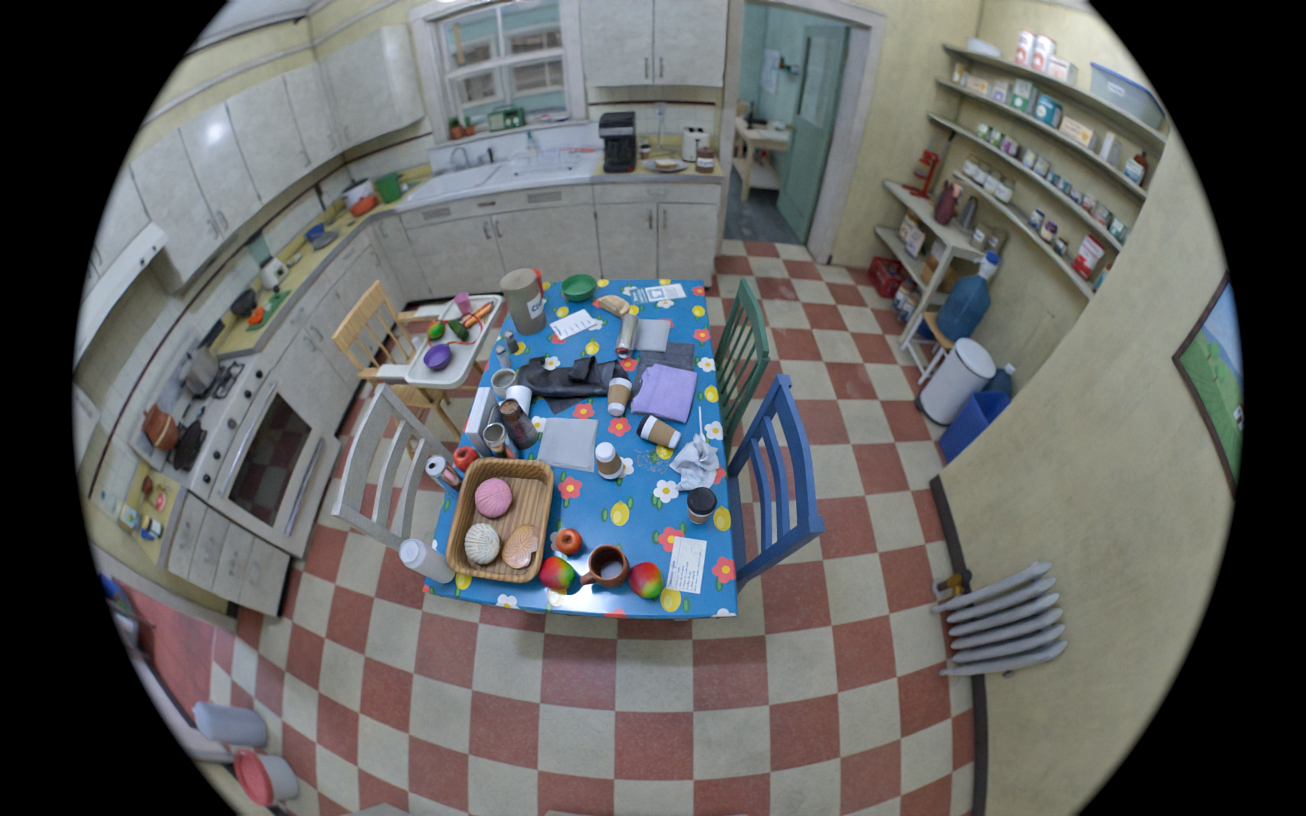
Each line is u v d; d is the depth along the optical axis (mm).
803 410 2016
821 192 2673
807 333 2403
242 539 972
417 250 2181
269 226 1404
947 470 1565
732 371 1395
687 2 1240
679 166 1924
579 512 884
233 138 733
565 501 901
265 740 642
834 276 2856
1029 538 956
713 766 994
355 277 1881
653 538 847
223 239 916
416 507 1640
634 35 1407
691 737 1076
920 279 2139
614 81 1632
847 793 842
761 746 1034
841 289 2744
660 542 841
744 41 3627
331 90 1274
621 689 1200
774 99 3750
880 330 2455
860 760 932
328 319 1680
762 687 1191
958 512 1443
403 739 940
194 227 694
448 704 1088
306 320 1502
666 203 2038
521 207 2020
